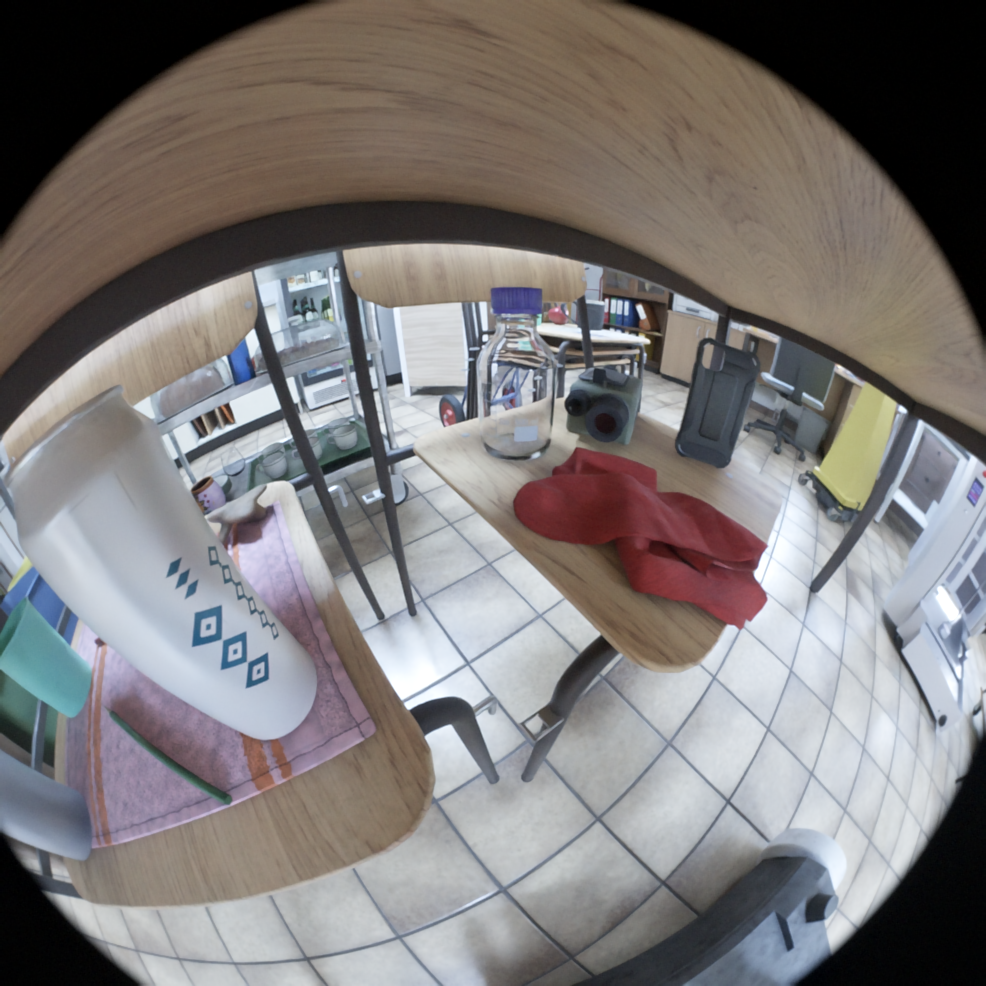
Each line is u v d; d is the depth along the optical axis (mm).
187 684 74
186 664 72
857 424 606
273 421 1962
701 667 536
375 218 153
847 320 119
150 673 64
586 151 71
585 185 116
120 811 55
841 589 568
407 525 957
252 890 59
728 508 257
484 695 559
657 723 468
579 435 381
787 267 110
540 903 250
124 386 187
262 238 120
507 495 285
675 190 85
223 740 120
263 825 91
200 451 1702
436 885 287
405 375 1884
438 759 467
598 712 508
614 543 231
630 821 338
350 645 178
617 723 485
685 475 304
